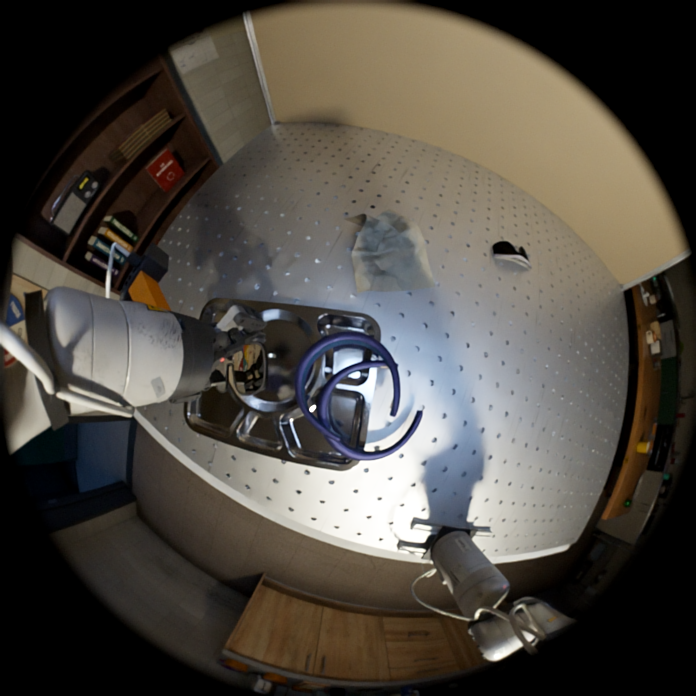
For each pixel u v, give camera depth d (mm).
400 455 409
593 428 383
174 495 1138
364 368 383
